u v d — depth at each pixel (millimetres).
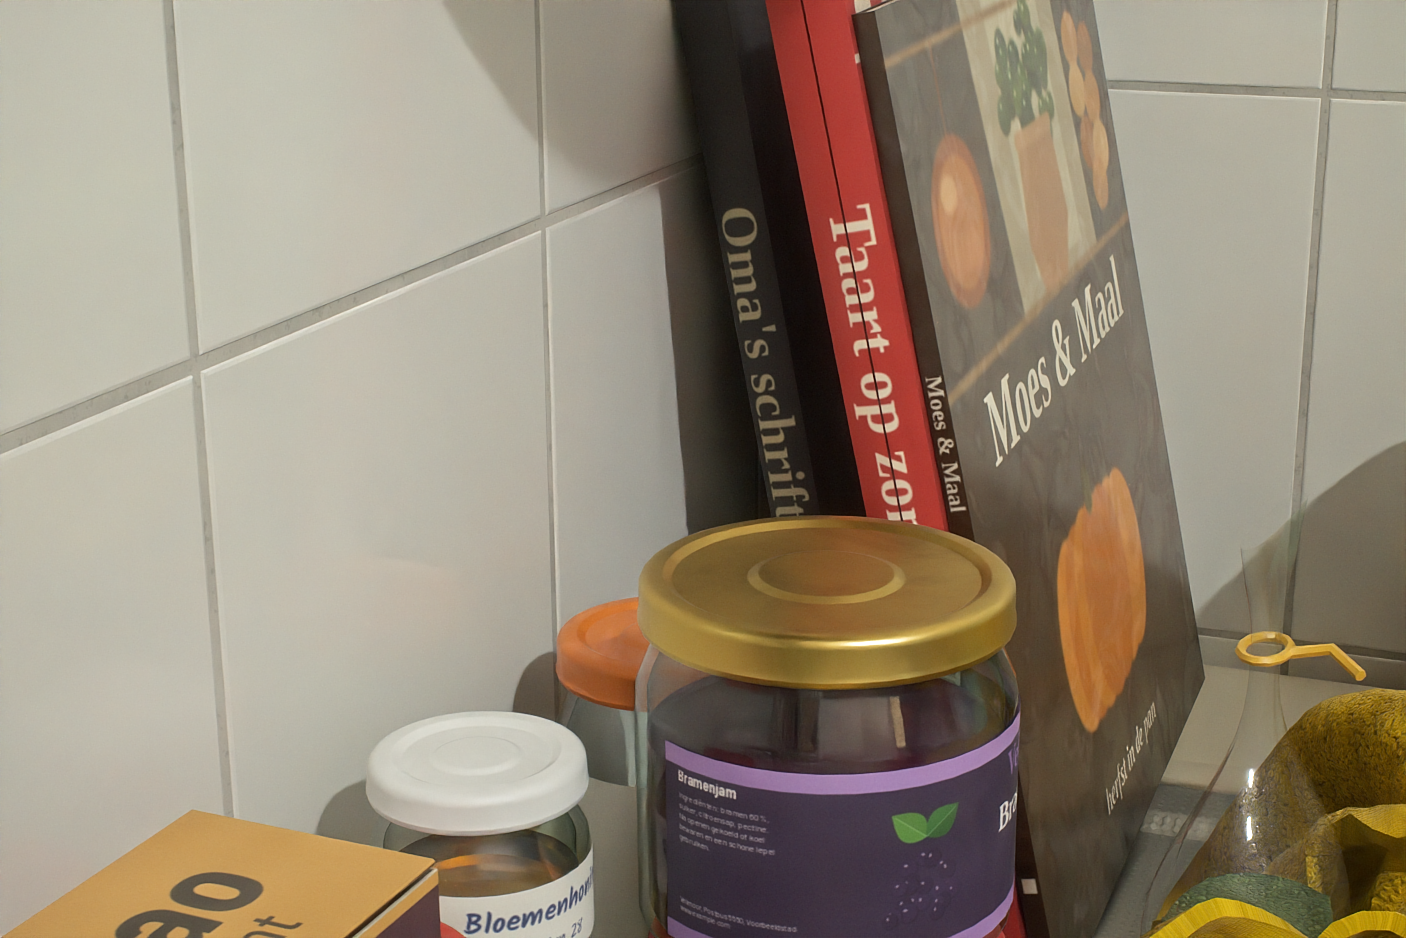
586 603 603
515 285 544
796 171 645
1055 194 685
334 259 465
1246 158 785
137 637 414
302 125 448
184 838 347
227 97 423
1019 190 648
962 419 579
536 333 558
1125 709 703
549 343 567
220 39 419
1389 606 809
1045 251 668
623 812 530
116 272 397
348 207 468
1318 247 784
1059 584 648
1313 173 778
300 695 470
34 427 381
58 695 394
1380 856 516
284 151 443
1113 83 795
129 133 396
